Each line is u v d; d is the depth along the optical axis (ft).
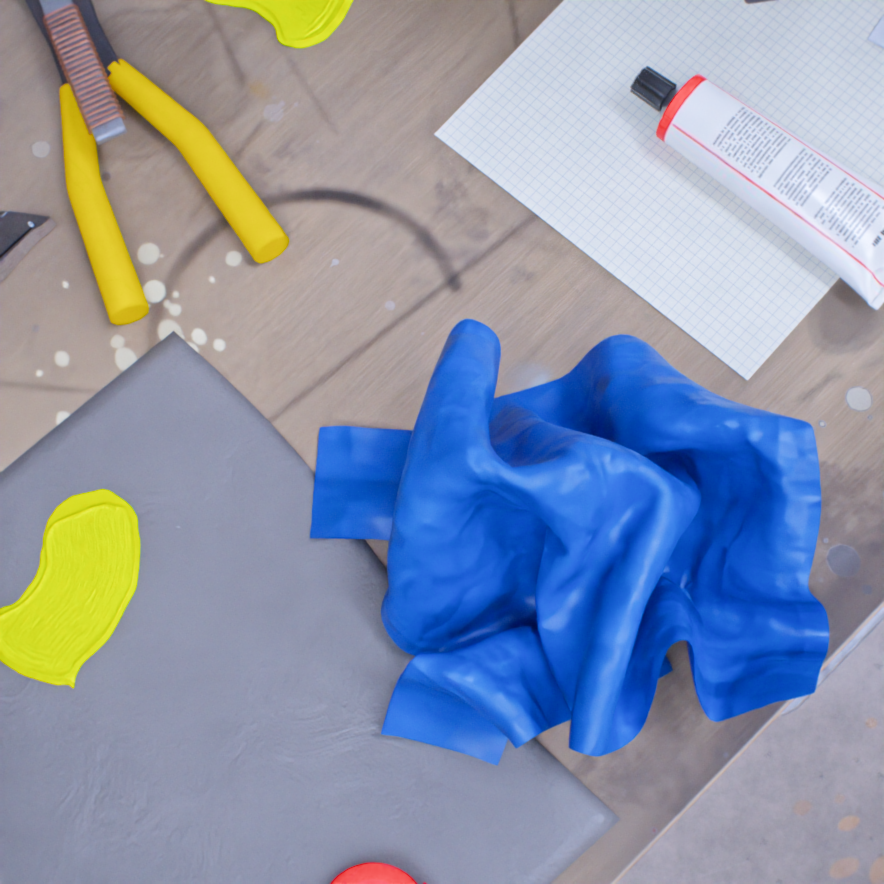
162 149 2.999
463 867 2.587
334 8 3.040
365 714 2.670
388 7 3.036
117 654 2.737
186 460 2.821
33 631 2.754
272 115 2.997
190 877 2.623
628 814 2.590
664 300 2.820
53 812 2.674
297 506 2.779
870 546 2.670
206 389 2.854
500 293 2.856
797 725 5.488
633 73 2.946
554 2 3.006
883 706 5.478
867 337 2.770
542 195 2.896
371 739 2.657
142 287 2.926
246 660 2.714
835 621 2.642
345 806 2.631
